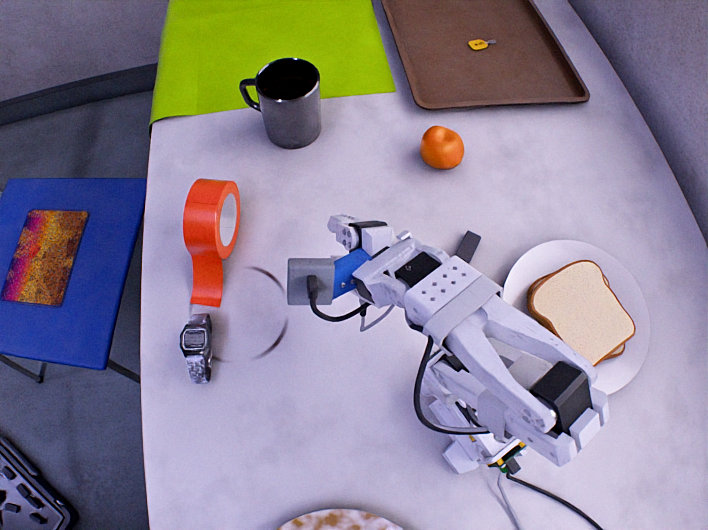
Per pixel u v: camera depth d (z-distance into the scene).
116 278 0.854
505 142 0.637
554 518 0.432
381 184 0.602
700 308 0.533
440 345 0.302
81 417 1.164
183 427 0.470
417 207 0.588
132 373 0.937
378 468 0.457
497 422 0.306
